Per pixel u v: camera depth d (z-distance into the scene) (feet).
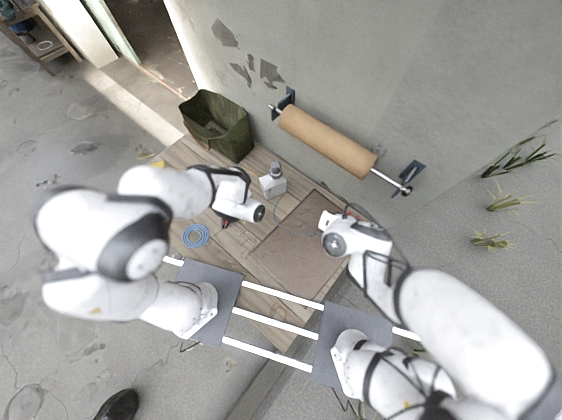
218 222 3.464
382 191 2.838
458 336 0.828
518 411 0.712
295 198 3.648
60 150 7.237
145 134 7.538
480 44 1.290
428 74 1.570
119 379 4.751
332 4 1.647
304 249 3.294
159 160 3.940
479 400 0.824
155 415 4.511
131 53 8.403
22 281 5.558
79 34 7.903
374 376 1.531
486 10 1.182
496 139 1.586
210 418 4.497
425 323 0.957
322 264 3.206
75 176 6.833
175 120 7.809
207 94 3.755
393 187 2.650
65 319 5.216
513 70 1.279
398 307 1.151
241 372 4.817
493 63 1.312
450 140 1.804
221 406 4.577
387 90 1.845
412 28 1.441
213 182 1.693
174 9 2.923
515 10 1.120
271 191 3.417
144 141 7.414
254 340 5.066
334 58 1.948
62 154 7.171
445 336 0.864
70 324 5.174
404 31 1.481
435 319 0.922
